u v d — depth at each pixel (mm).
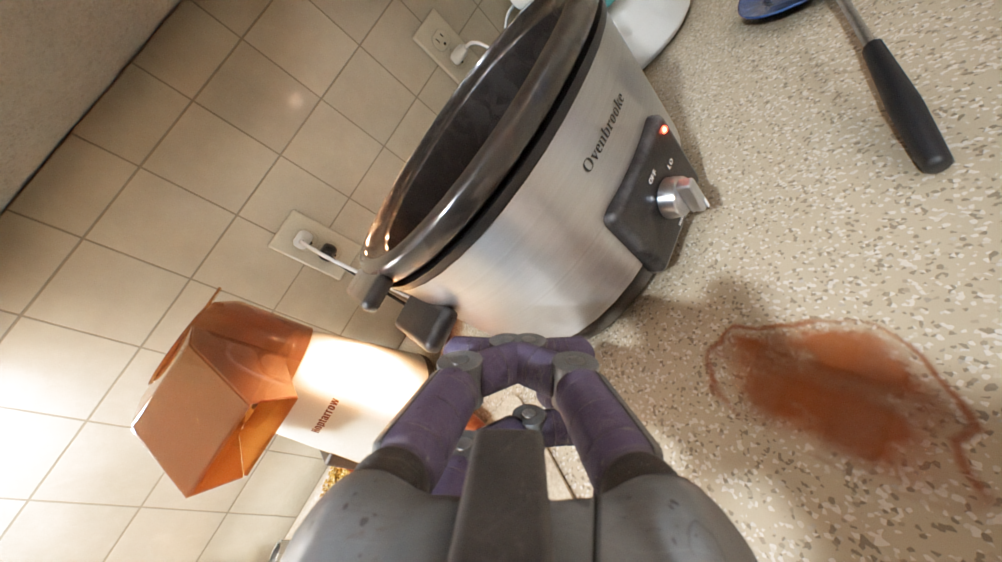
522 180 187
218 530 516
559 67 183
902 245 185
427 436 99
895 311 174
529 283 227
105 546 450
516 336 174
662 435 224
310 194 506
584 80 199
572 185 205
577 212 213
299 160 492
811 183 236
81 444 421
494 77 365
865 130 227
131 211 411
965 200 176
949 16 225
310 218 509
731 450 194
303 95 482
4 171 333
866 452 157
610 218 220
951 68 210
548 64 180
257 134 462
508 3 623
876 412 161
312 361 360
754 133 290
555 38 186
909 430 152
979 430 139
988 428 138
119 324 421
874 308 180
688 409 221
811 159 244
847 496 155
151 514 470
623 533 63
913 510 141
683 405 224
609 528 63
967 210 173
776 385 193
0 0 245
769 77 309
